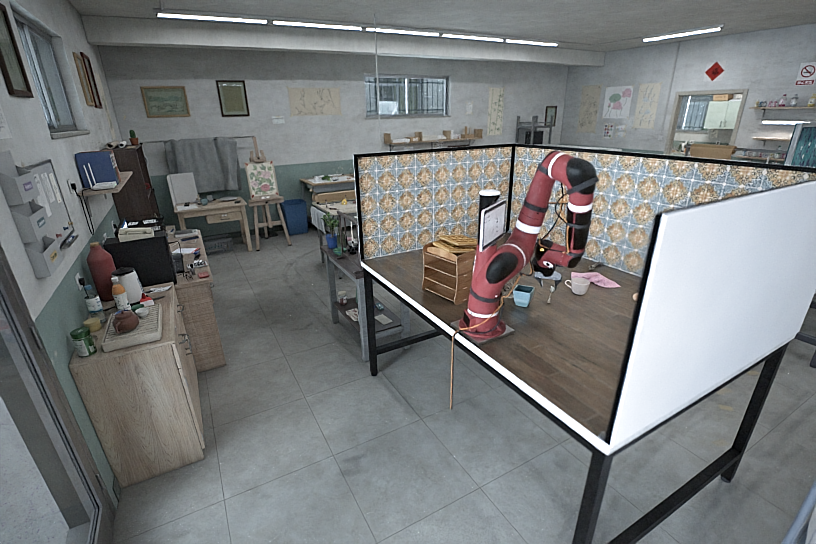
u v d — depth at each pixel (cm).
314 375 304.5
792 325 164.3
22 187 161.8
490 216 155.2
